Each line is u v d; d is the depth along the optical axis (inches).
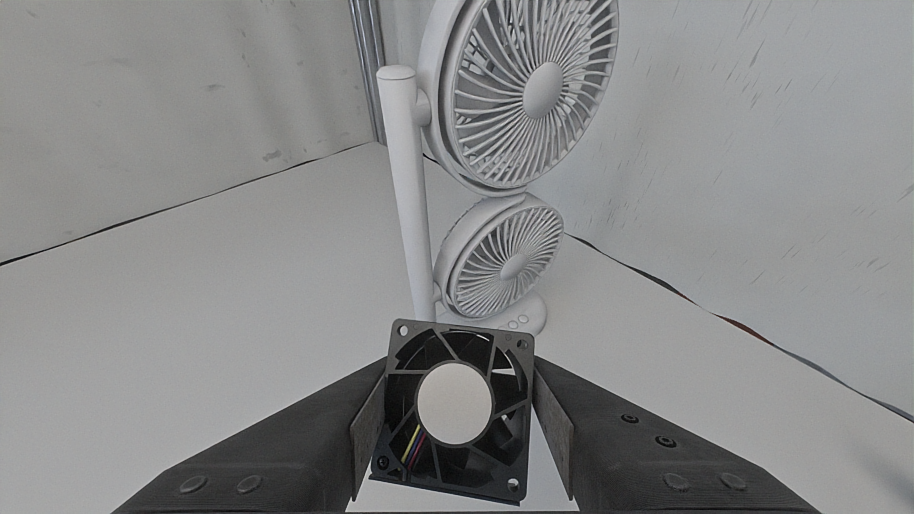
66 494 11.09
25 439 12.36
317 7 23.75
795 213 12.42
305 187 25.82
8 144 17.47
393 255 19.93
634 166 16.21
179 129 21.83
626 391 13.68
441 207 23.73
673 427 3.45
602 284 18.14
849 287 12.40
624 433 3.34
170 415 13.00
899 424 12.70
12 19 15.68
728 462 2.87
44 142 18.36
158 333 15.83
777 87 11.46
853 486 11.22
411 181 7.78
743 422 12.76
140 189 22.18
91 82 18.26
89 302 17.26
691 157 14.27
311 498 2.70
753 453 11.97
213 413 13.05
